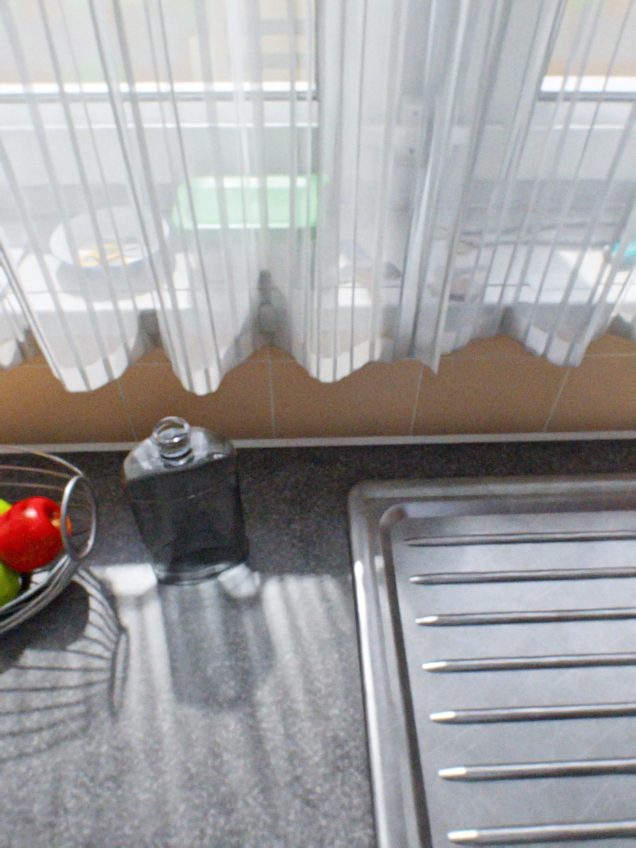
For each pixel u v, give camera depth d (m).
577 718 0.504
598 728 0.499
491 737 0.494
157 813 0.449
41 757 0.474
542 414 0.680
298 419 0.671
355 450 0.690
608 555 0.610
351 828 0.444
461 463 0.679
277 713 0.498
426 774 0.476
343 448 0.692
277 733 0.488
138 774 0.467
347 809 0.453
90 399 0.637
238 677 0.518
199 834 0.441
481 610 0.569
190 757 0.475
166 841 0.438
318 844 0.437
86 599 0.564
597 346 0.611
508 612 0.564
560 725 0.501
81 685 0.512
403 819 0.446
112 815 0.448
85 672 0.519
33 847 0.434
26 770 0.468
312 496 0.646
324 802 0.455
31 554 0.512
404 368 0.623
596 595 0.580
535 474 0.669
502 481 0.654
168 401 0.643
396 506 0.637
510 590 0.583
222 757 0.476
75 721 0.492
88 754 0.476
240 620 0.552
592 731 0.498
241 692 0.509
